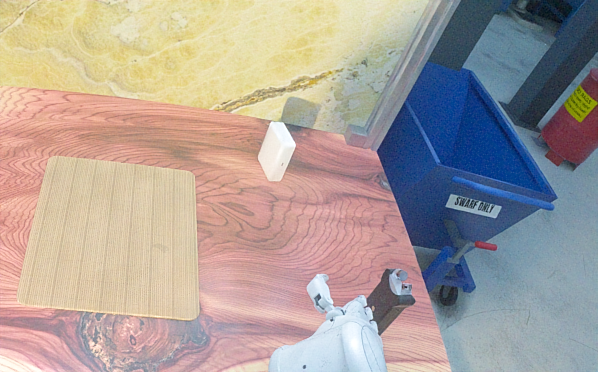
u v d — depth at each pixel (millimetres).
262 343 767
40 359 683
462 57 1366
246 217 907
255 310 798
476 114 1789
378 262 915
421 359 812
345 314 566
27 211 818
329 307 572
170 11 875
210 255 841
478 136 1782
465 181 1301
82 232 811
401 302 689
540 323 2031
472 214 1562
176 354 728
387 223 983
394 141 1539
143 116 1015
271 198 949
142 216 854
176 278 797
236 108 1071
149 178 908
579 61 2710
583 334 2065
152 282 784
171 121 1022
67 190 855
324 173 1028
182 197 897
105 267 782
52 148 912
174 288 786
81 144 932
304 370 453
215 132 1030
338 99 1044
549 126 2890
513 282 2137
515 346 1917
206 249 846
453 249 1591
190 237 849
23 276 744
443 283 1810
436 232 1713
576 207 2696
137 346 723
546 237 2418
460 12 1242
